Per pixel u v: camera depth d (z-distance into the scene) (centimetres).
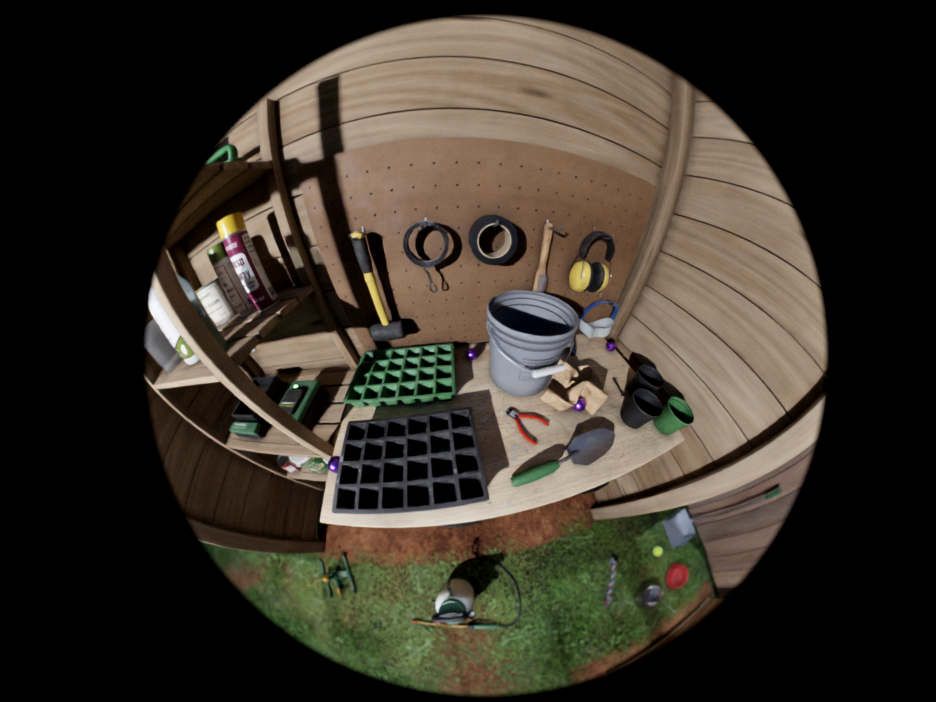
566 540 79.5
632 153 30.5
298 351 57.1
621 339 75.0
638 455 39.2
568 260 51.4
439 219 38.7
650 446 40.5
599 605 48.1
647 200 38.5
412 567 67.7
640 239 47.9
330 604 39.7
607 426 46.2
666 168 31.0
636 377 51.0
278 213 25.4
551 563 70.8
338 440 40.7
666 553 60.1
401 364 58.3
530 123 26.7
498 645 37.0
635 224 44.2
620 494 73.8
